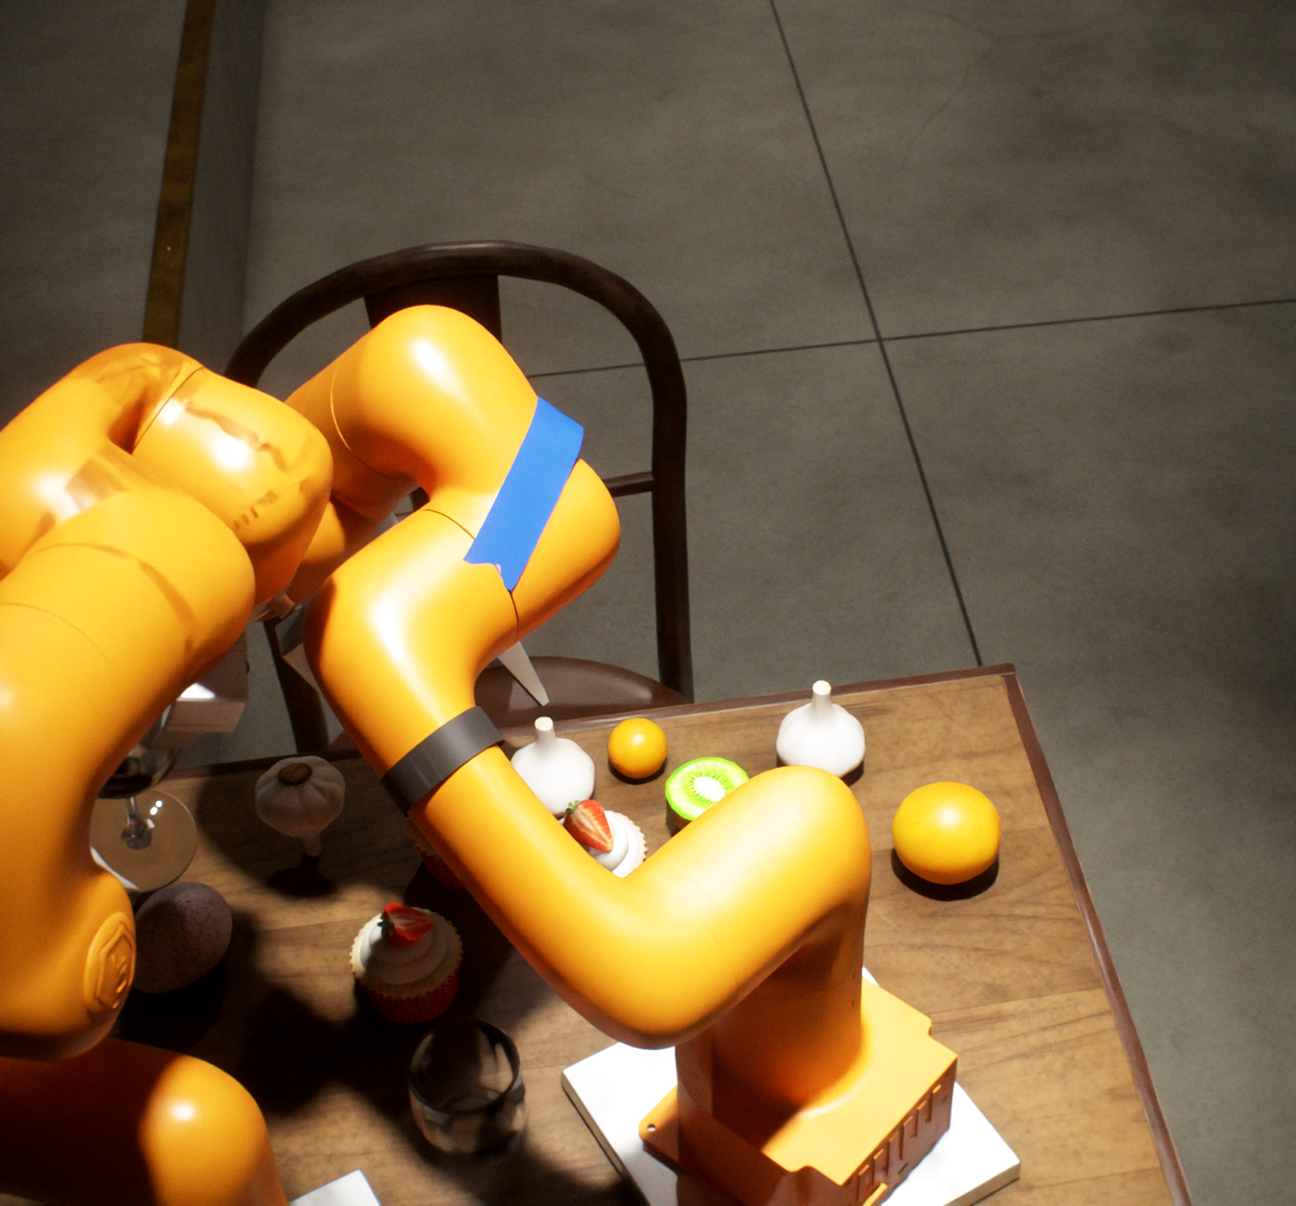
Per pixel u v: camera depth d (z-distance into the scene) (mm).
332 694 986
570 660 1918
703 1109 1132
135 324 2460
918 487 2761
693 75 3538
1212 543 2663
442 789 962
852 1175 1103
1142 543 2668
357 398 1028
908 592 2621
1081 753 2419
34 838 710
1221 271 3083
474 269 1692
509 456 1015
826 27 3641
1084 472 2770
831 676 2523
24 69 2921
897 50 3575
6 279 2542
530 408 1030
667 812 1404
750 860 992
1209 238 3144
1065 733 2442
